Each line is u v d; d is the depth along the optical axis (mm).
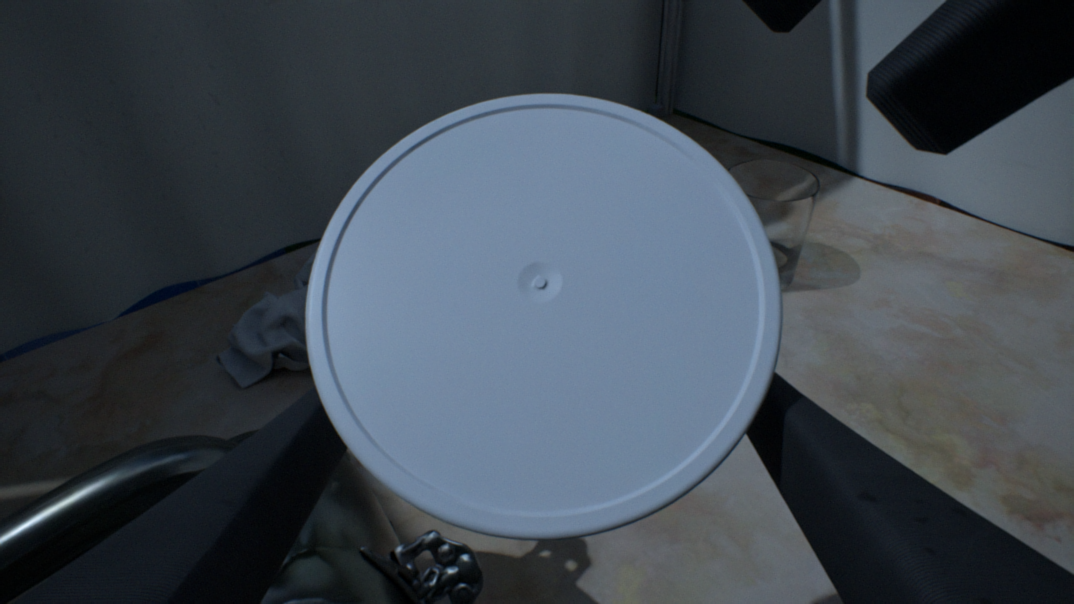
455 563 213
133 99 515
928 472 402
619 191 95
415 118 704
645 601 342
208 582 61
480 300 88
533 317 87
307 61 585
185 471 170
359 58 623
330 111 622
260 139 601
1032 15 51
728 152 819
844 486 69
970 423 433
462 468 79
